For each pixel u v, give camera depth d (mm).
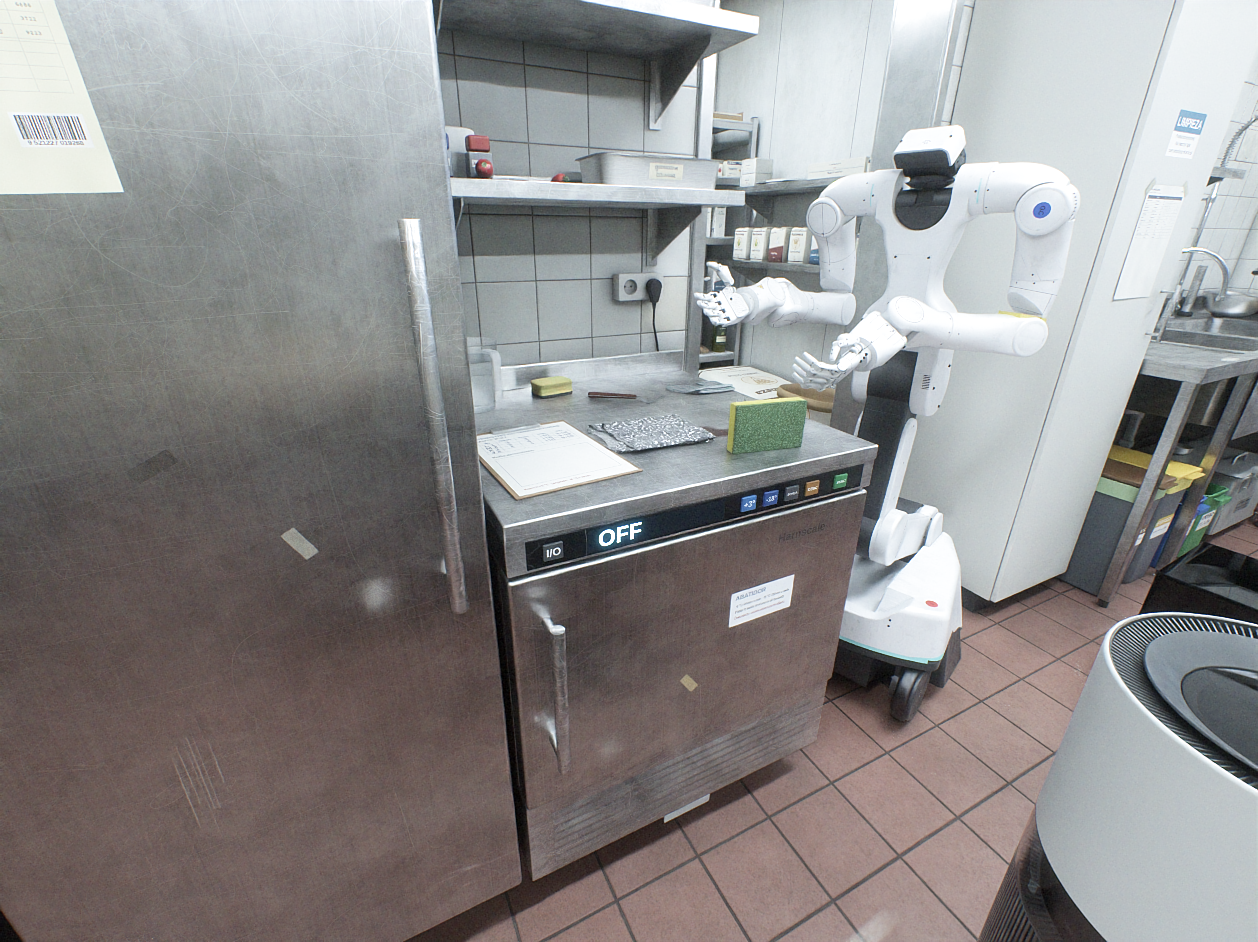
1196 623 490
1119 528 2016
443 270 619
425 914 957
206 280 529
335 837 818
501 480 891
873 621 1489
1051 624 1976
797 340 3118
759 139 3116
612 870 1204
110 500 555
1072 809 455
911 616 1441
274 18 488
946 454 2017
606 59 1288
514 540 775
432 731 830
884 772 1427
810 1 2667
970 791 1379
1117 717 414
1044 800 504
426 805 874
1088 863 437
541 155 1298
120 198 484
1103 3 1426
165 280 516
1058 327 1636
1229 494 2391
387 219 578
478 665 826
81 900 681
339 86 524
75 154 462
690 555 944
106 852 675
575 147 1325
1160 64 1353
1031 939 499
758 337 3404
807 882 1184
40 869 647
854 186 1336
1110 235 1494
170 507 580
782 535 1032
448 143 1023
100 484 547
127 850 685
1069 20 1493
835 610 1196
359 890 873
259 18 484
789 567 1074
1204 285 2991
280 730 721
